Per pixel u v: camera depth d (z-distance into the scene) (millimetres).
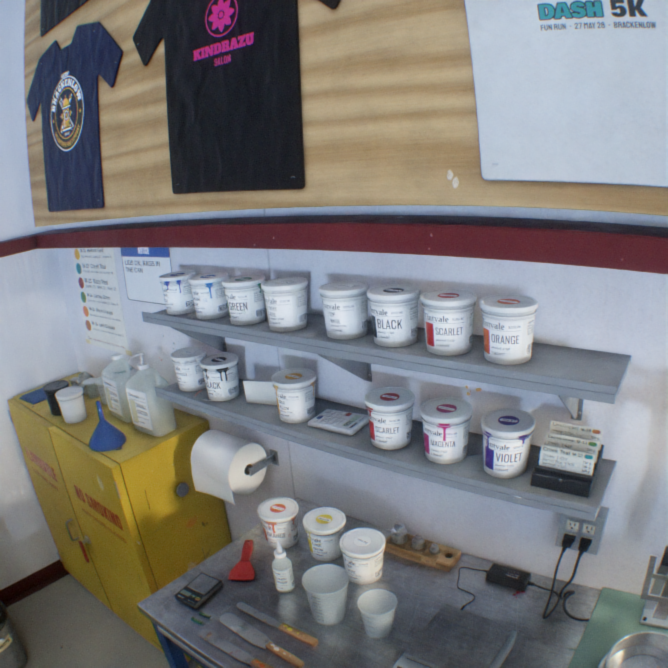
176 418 2121
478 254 1056
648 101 747
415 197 1090
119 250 2193
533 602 1262
